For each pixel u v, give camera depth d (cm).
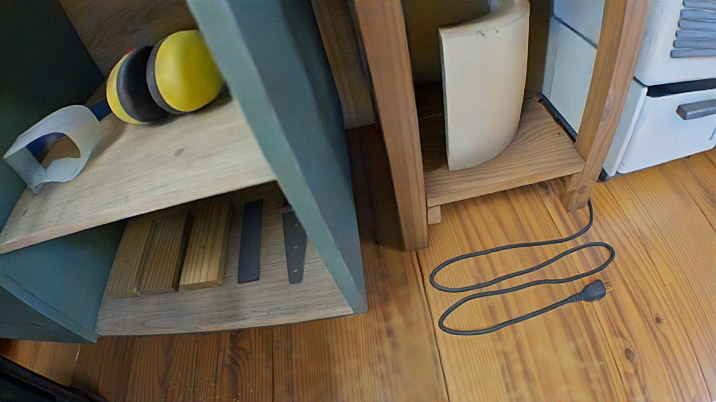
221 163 25.0
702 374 26.6
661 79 30.5
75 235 43.9
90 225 26.5
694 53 26.7
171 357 48.0
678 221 42.2
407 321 45.3
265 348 46.7
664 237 41.5
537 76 68.5
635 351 33.0
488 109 38.5
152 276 45.1
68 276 40.5
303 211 24.7
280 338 47.4
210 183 24.4
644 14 24.4
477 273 47.5
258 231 48.3
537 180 43.0
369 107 72.4
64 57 44.2
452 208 56.1
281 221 49.3
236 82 16.5
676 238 40.6
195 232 49.1
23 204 31.8
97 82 53.4
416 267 50.5
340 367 42.9
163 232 50.7
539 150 44.4
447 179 44.8
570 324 38.7
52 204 29.0
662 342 32.1
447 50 32.2
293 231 47.3
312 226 26.1
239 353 46.8
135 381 45.7
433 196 43.4
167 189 24.6
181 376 45.5
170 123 32.1
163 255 47.4
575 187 45.0
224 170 24.4
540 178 42.7
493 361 38.7
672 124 36.4
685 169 47.8
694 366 27.8
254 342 47.7
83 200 27.4
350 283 33.6
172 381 45.1
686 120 35.9
